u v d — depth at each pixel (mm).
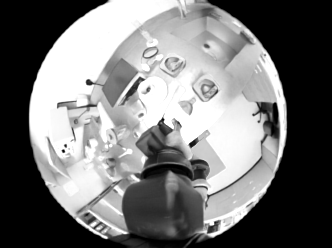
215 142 1071
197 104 306
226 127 969
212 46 327
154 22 213
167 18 198
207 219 456
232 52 265
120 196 929
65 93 219
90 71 285
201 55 248
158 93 313
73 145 249
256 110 646
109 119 486
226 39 211
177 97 299
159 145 69
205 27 241
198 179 290
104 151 583
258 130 653
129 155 495
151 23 215
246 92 597
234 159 944
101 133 544
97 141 644
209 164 403
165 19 205
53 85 106
